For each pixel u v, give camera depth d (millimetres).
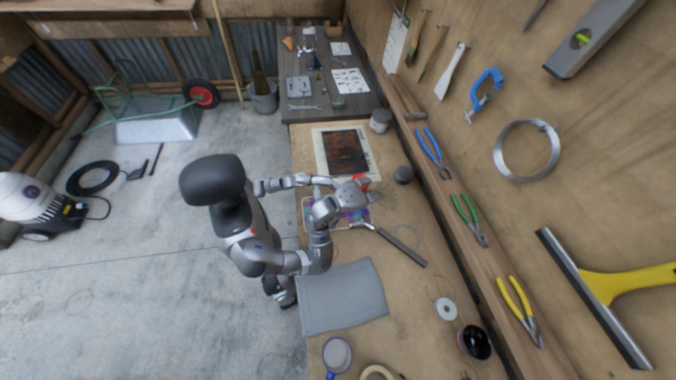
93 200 1849
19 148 1793
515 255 585
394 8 1152
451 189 727
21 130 1669
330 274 817
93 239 1667
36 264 1553
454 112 754
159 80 2426
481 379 671
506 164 584
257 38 2236
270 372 1281
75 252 1609
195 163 460
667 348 346
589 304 417
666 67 321
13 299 1429
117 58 2204
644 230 357
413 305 776
